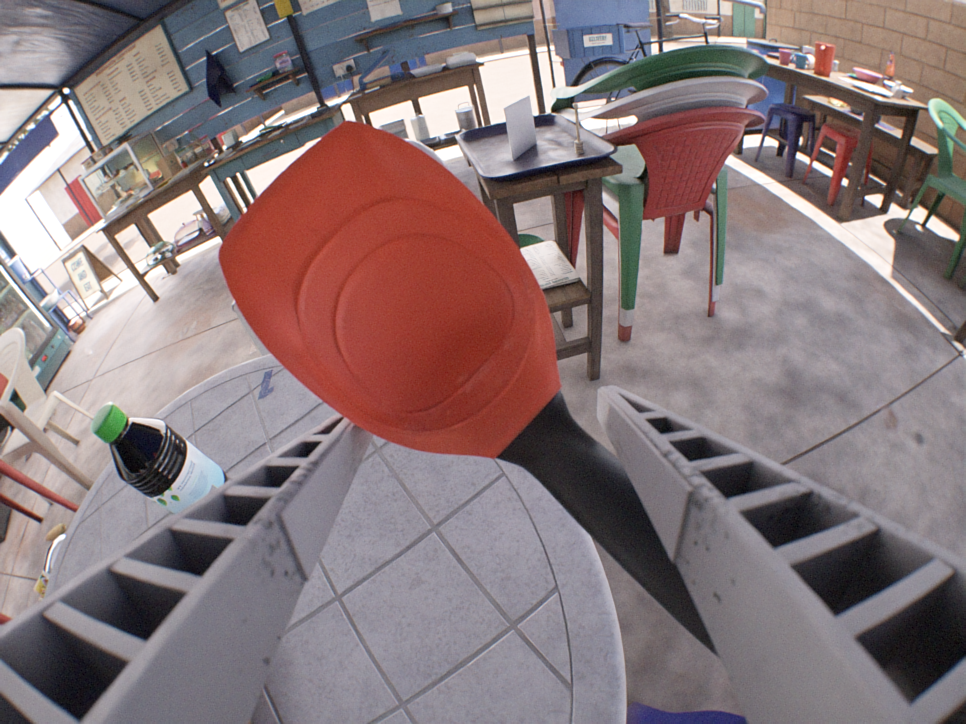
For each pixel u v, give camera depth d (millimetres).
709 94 711
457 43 2272
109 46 1581
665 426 82
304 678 243
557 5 2115
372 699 228
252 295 88
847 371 1001
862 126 1175
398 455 387
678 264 1563
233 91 2174
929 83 1068
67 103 1715
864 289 1207
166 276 2992
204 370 1792
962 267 1092
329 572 311
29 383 1258
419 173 92
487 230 96
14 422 1004
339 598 294
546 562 286
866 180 1494
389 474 374
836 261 1358
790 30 1984
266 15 1862
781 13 1965
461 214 97
